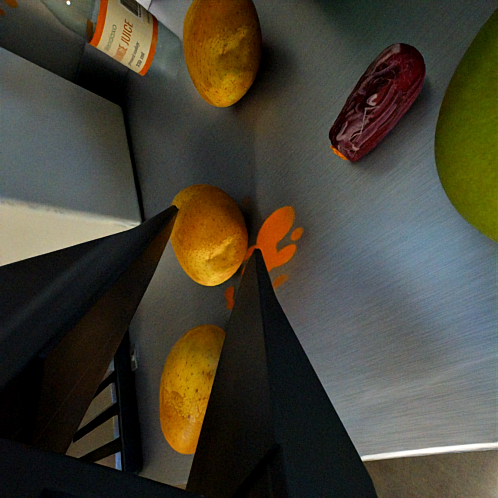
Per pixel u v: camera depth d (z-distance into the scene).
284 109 0.207
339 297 0.164
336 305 0.165
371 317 0.149
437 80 0.135
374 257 0.150
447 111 0.078
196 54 0.206
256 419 0.057
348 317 0.159
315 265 0.177
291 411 0.053
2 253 0.334
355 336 0.155
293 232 0.192
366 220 0.155
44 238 0.337
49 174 0.326
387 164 0.149
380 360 0.145
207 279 0.204
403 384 0.136
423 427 0.130
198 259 0.195
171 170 0.340
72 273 0.054
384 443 0.141
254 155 0.228
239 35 0.194
